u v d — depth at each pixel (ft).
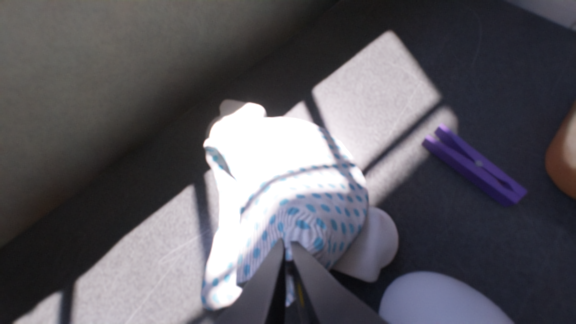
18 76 0.585
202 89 0.953
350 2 0.908
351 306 0.191
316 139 0.608
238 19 0.851
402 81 0.744
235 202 0.624
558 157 0.541
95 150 0.839
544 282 0.507
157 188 0.714
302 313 0.259
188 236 0.646
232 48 0.915
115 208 0.707
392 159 0.653
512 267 0.524
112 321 0.590
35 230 0.715
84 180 0.890
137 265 0.634
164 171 0.733
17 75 0.583
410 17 0.840
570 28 0.752
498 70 0.714
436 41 0.785
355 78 0.772
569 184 0.533
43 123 0.685
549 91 0.668
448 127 0.667
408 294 0.398
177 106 0.932
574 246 0.524
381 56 0.791
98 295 0.618
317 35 0.866
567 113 0.638
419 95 0.717
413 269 0.548
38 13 0.536
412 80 0.740
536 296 0.500
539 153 0.608
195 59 0.849
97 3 0.587
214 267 0.550
